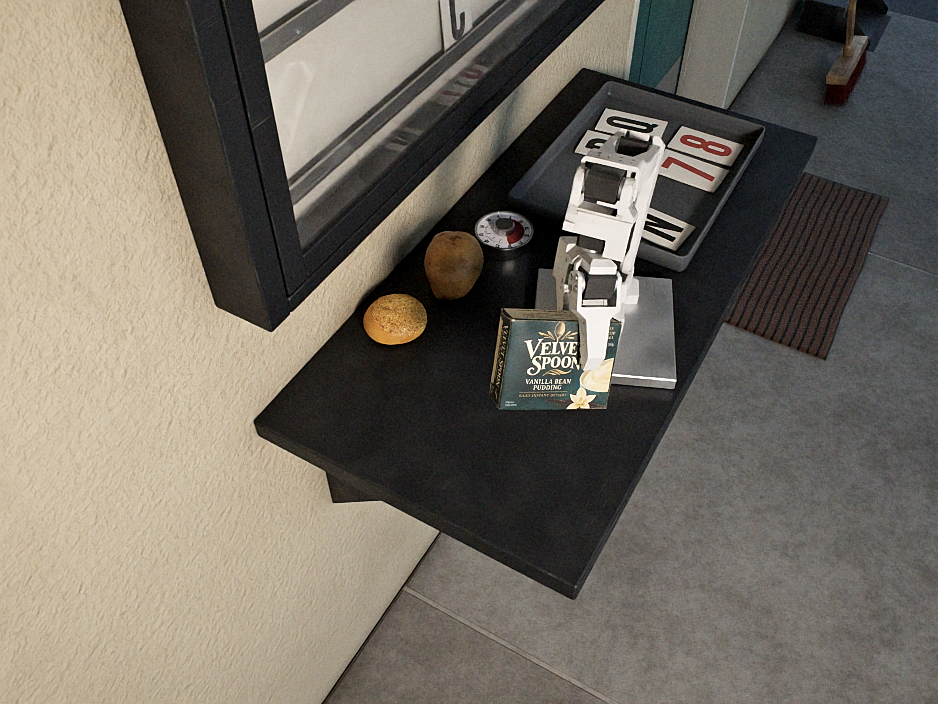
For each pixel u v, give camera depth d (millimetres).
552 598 1640
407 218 1096
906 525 1736
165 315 760
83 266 655
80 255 648
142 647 931
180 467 868
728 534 1727
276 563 1143
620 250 751
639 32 2111
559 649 1573
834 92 2703
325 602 1347
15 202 580
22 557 715
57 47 562
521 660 1560
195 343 813
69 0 556
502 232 1116
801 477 1815
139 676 948
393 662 1559
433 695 1519
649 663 1554
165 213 711
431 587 1657
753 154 1256
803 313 2126
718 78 2566
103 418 740
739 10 2395
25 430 666
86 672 857
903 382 1985
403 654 1569
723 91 2585
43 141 581
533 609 1625
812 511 1760
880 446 1866
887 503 1770
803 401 1950
